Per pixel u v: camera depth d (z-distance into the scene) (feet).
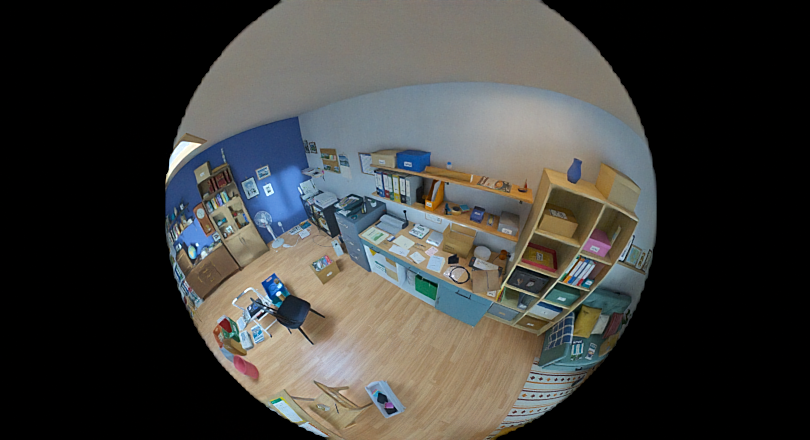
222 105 1.332
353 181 8.847
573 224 2.854
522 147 3.733
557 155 3.234
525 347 4.380
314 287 7.388
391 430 2.014
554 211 3.275
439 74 3.115
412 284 7.341
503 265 5.132
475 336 5.305
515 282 4.441
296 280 7.631
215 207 5.666
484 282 4.444
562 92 2.289
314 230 11.518
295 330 5.230
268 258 8.791
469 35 1.142
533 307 4.246
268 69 1.191
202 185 4.844
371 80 3.469
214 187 5.723
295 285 7.344
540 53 1.051
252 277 7.245
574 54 0.623
